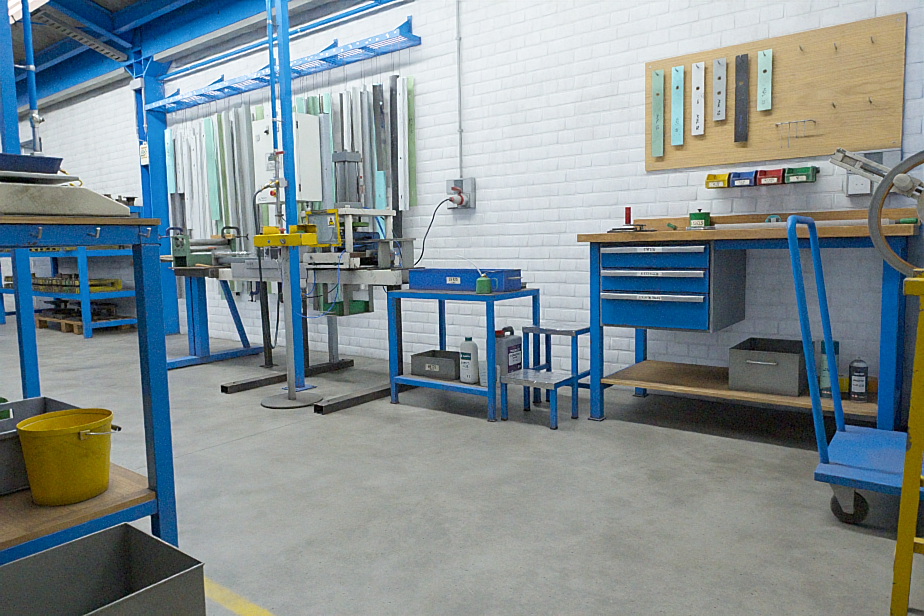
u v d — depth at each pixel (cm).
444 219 438.5
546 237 391.2
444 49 425.9
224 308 609.8
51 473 158.9
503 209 408.3
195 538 191.4
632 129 352.7
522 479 233.2
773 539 182.6
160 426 168.6
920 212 194.7
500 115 404.1
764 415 309.9
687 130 333.2
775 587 157.6
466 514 204.1
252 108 557.1
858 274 294.1
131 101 682.8
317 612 151.2
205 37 555.0
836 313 300.5
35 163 158.8
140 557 129.4
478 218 420.9
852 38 286.2
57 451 158.4
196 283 472.9
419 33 437.7
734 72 317.0
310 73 505.9
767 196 314.5
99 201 167.6
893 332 232.4
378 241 371.8
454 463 251.9
